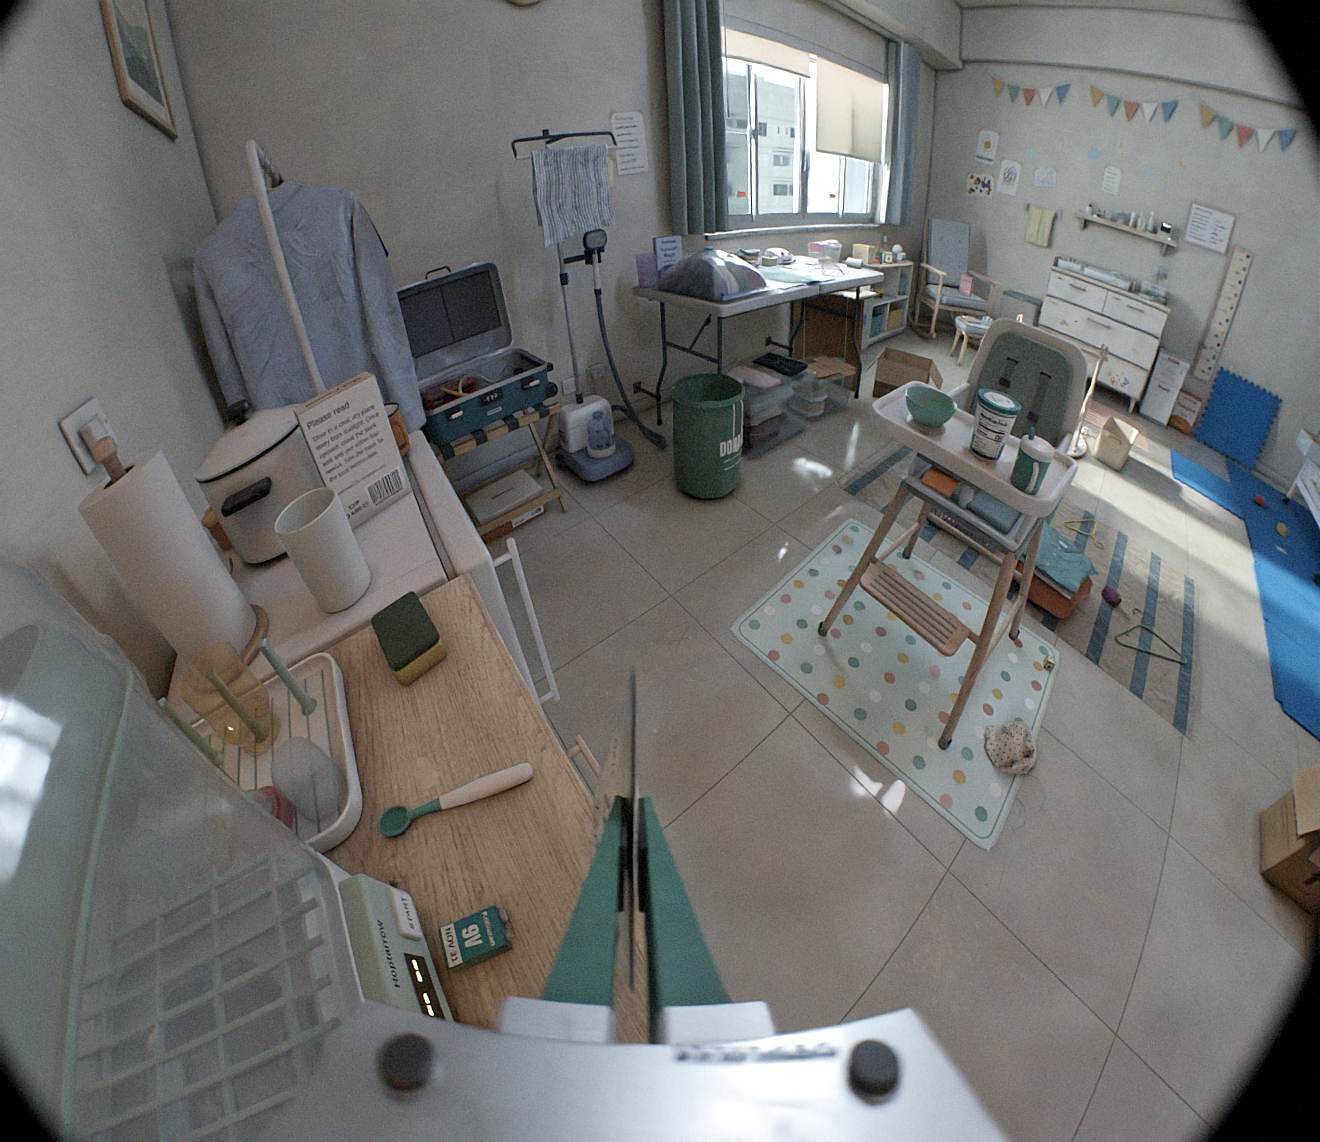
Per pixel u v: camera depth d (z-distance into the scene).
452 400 1.769
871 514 1.904
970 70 2.736
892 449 2.293
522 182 1.827
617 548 1.902
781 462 2.275
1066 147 2.389
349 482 0.599
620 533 1.972
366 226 0.941
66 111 0.302
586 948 0.070
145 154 0.600
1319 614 0.894
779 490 2.097
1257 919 0.432
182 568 0.360
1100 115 2.016
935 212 3.765
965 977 0.682
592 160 1.584
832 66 2.426
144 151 0.594
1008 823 0.901
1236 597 1.150
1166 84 1.461
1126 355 2.392
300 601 0.519
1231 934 0.452
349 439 0.579
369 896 0.214
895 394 0.976
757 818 1.065
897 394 0.981
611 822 0.125
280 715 0.377
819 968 0.782
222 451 0.501
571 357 2.189
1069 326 2.748
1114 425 2.125
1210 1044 0.332
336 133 1.288
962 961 0.708
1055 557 1.354
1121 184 2.132
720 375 2.031
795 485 2.116
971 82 2.791
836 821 1.023
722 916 0.902
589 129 1.865
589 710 1.358
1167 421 2.331
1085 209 2.494
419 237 1.688
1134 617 1.241
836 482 2.106
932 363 2.583
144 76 0.558
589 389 2.571
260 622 0.478
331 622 0.486
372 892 0.219
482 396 1.654
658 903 0.085
